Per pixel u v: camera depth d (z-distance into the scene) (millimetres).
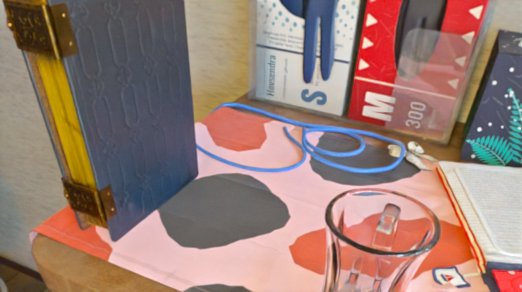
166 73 360
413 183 477
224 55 713
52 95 301
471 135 507
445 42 488
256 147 522
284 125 573
